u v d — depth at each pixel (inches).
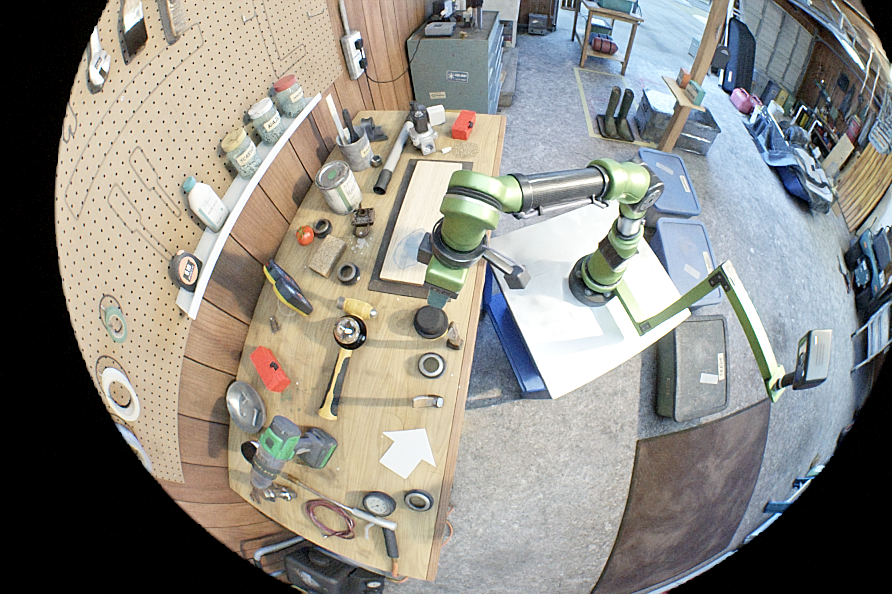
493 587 15.19
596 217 41.13
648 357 52.18
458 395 21.09
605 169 14.55
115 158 6.06
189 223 15.04
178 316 12.59
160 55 8.12
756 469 21.84
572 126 98.76
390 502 13.38
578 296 33.02
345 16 33.02
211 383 15.01
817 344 6.28
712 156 92.90
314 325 24.13
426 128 36.03
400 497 14.50
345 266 27.39
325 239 28.88
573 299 33.79
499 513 32.47
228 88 17.34
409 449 17.68
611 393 48.23
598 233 39.48
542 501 33.98
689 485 28.66
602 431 43.17
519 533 28.55
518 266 14.44
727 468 27.59
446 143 39.48
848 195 68.57
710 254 55.25
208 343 16.32
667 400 40.77
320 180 29.31
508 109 104.19
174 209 13.23
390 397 20.64
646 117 91.71
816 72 93.22
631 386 48.62
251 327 22.94
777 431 27.46
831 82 77.20
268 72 22.13
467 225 11.84
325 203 33.29
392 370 22.19
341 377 20.44
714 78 145.17
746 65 113.09
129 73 5.35
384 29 47.29
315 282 26.96
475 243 13.27
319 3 26.18
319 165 36.69
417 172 34.98
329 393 19.19
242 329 21.86
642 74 130.89
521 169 85.60
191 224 15.29
